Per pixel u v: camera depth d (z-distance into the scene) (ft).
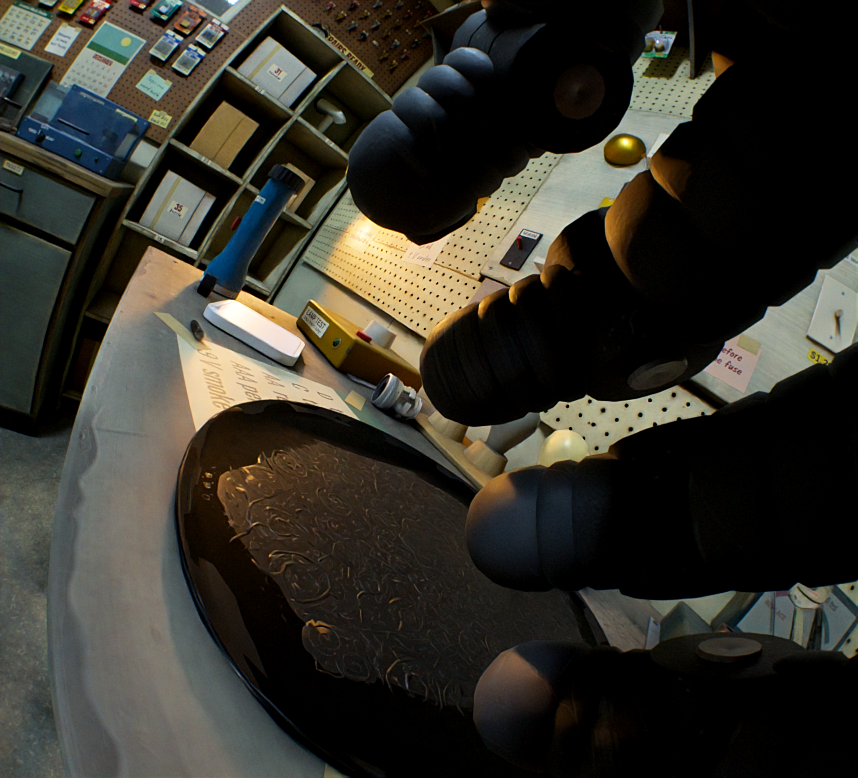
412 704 0.302
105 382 0.444
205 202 3.436
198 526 0.356
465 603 0.544
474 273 2.311
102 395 0.416
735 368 1.127
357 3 3.198
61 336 2.964
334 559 0.465
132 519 0.302
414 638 0.406
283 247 4.688
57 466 2.773
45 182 1.697
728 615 0.768
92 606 0.195
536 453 1.775
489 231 2.327
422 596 0.501
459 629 0.471
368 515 0.629
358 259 3.313
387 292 2.855
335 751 0.205
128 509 0.308
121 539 0.272
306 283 4.016
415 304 2.596
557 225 1.906
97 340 3.443
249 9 2.641
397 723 0.270
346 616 0.380
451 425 1.574
